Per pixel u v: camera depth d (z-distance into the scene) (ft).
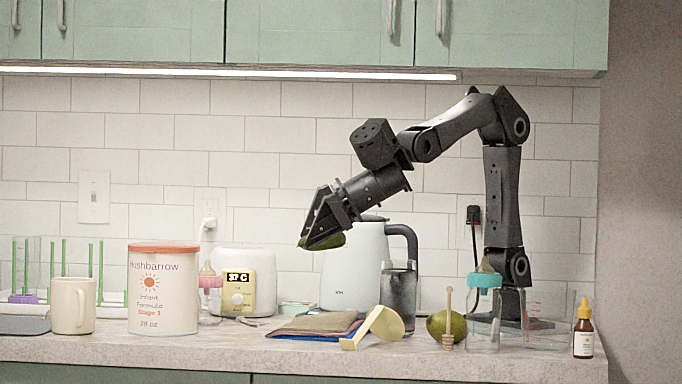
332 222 8.474
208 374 8.431
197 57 9.204
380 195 8.524
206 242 10.318
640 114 9.940
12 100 10.441
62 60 9.384
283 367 8.299
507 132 9.180
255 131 10.243
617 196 9.981
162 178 10.336
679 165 9.923
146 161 10.344
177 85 10.295
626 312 10.006
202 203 10.303
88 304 8.683
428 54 9.033
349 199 8.426
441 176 10.104
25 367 8.559
